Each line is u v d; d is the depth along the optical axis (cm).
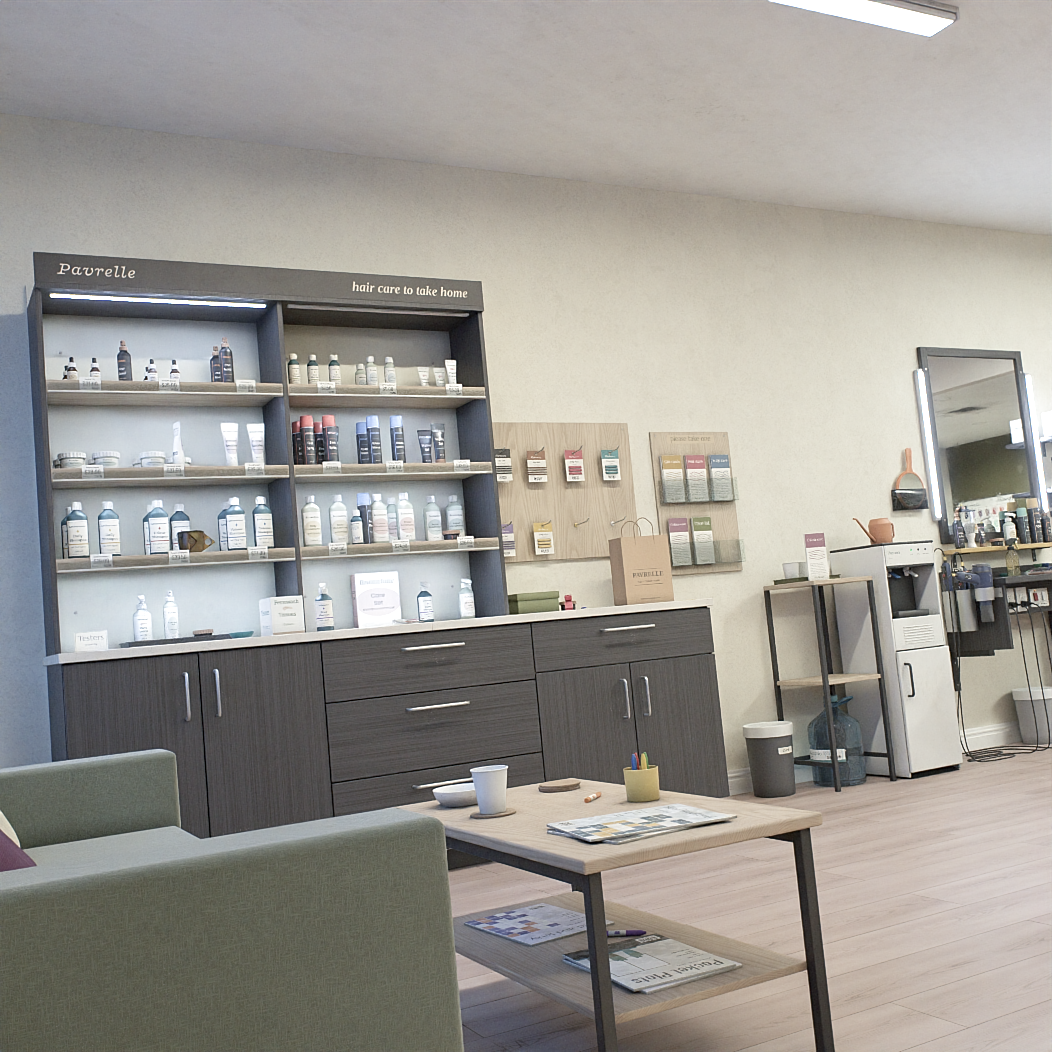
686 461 517.8
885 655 516.3
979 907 293.6
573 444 492.9
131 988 114.3
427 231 474.8
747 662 523.5
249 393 401.2
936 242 615.1
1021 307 640.5
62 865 122.1
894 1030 215.8
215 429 423.0
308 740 378.5
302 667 380.6
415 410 461.1
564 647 427.0
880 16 383.3
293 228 447.9
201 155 434.4
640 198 527.5
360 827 129.1
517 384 485.6
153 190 424.4
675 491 512.4
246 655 372.6
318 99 414.8
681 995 194.4
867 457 573.1
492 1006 251.3
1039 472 625.6
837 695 545.5
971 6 391.8
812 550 513.9
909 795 467.0
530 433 483.8
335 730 383.1
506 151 474.7
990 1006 223.5
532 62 402.3
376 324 451.9
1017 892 304.6
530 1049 223.4
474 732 406.2
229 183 438.2
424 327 462.7
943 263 615.7
